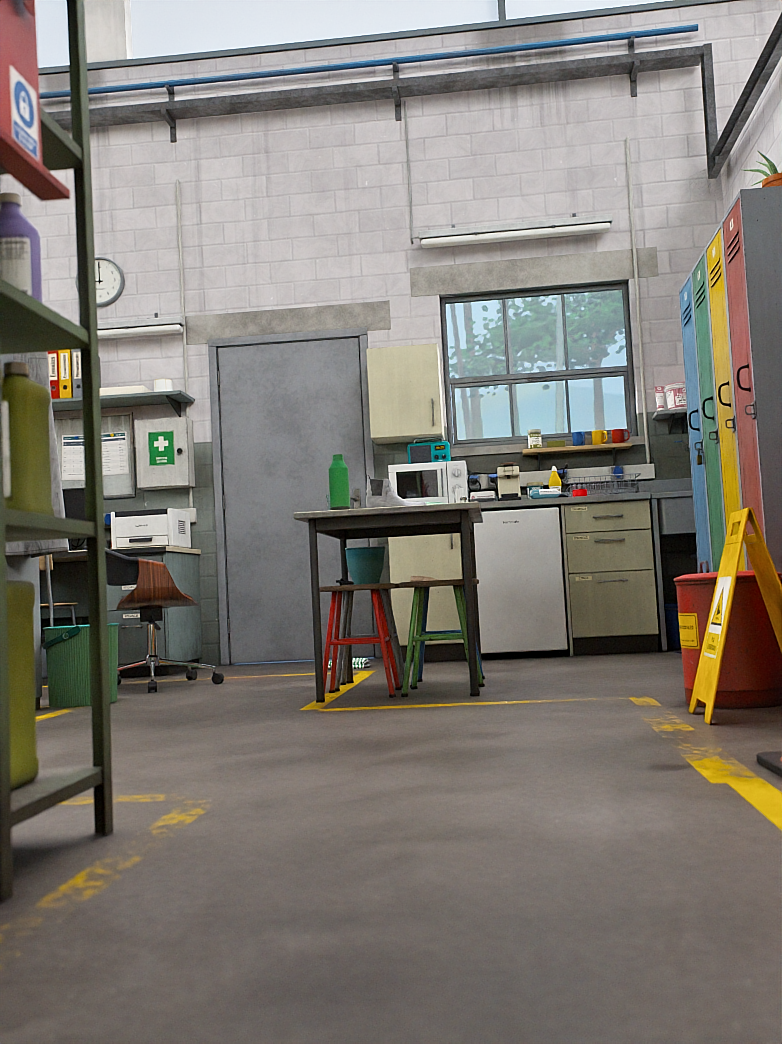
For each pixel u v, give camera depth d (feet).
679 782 6.735
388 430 20.324
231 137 22.010
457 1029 3.151
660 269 20.899
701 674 9.959
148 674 19.333
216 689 15.624
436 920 4.182
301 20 22.460
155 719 12.004
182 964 3.840
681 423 20.618
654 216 20.980
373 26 22.286
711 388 14.721
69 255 22.216
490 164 21.397
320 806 6.545
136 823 6.346
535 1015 3.224
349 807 6.467
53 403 21.124
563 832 5.539
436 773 7.497
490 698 12.338
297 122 21.881
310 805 6.593
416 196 21.515
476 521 15.242
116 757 9.159
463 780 7.171
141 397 20.952
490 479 20.569
